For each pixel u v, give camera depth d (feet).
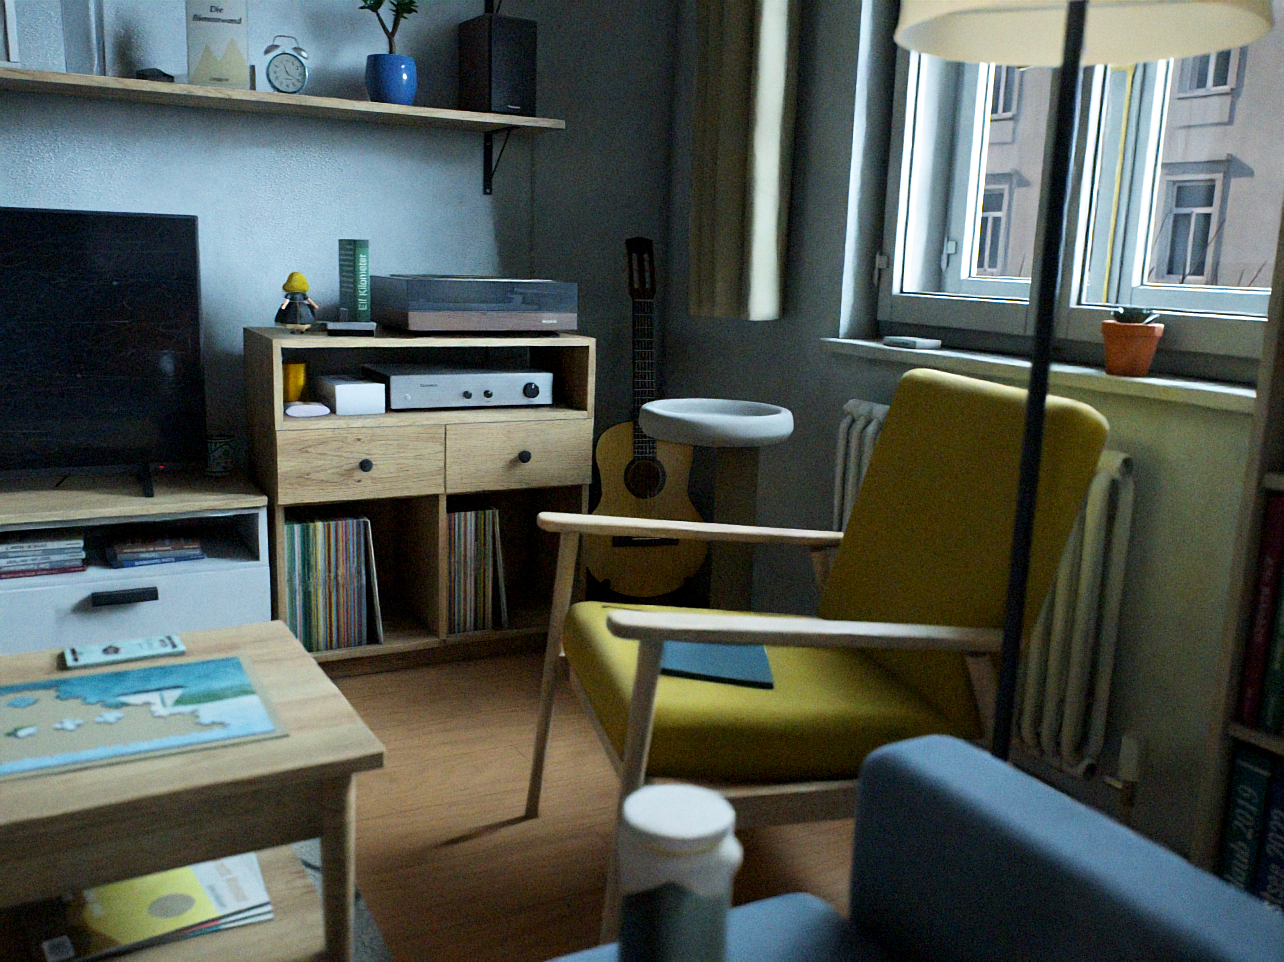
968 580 5.485
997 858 3.025
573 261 10.670
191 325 8.326
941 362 7.676
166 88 8.096
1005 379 7.353
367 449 8.561
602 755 7.779
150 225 8.073
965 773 3.353
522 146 10.225
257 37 9.030
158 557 8.234
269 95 8.424
